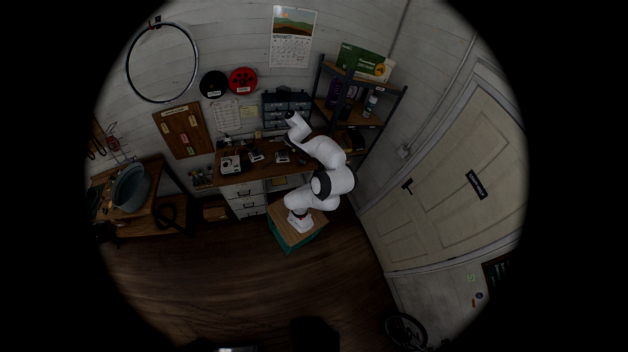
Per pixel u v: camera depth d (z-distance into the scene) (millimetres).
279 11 557
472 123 539
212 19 453
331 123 973
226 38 596
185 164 1249
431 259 916
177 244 1300
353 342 951
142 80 483
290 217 1099
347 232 1852
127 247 946
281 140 1373
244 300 1149
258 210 1600
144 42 305
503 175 374
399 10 589
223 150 1189
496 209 418
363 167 1757
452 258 709
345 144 1430
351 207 2097
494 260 349
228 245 1488
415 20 571
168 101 660
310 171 1335
